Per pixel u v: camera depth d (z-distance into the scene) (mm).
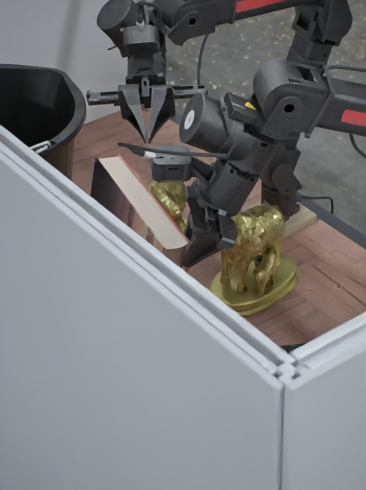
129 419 890
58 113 1990
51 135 2025
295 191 2046
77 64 2307
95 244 826
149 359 823
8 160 907
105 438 943
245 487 775
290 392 698
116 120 2394
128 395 875
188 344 767
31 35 2211
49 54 2256
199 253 1525
